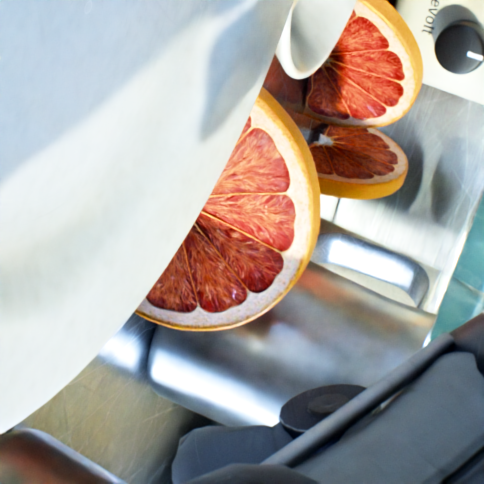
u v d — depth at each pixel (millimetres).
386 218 595
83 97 159
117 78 169
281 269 281
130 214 187
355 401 79
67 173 163
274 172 275
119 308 191
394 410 78
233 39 206
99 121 168
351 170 435
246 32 209
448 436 73
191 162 205
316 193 275
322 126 479
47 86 146
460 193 572
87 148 167
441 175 576
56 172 159
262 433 117
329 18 326
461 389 77
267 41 221
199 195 213
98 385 303
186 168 203
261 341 322
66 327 171
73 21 146
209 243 291
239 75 213
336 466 71
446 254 582
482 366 78
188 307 300
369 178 431
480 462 70
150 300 306
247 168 279
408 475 70
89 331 181
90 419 308
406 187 587
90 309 179
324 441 76
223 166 221
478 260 589
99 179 177
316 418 116
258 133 275
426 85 572
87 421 306
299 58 304
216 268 292
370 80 387
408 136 582
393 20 356
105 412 320
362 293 339
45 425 272
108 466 348
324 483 70
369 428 76
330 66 393
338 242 405
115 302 189
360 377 311
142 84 180
